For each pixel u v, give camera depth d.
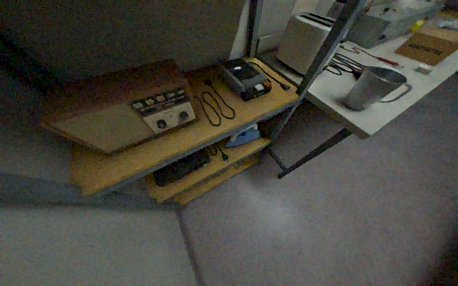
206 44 0.590
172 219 0.896
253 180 1.236
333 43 0.378
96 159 0.375
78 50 0.410
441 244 0.996
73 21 0.364
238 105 0.513
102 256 0.361
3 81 0.335
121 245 0.433
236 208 1.103
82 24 0.376
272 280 0.871
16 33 0.334
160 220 0.741
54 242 0.283
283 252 0.951
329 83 0.608
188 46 0.559
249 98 0.512
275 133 0.829
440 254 0.963
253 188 1.196
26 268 0.233
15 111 0.329
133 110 0.307
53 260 0.269
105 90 0.286
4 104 0.314
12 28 0.327
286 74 0.643
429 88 0.602
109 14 0.387
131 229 0.507
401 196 1.183
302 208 1.113
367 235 1.018
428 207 1.137
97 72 0.472
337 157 1.390
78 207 0.363
